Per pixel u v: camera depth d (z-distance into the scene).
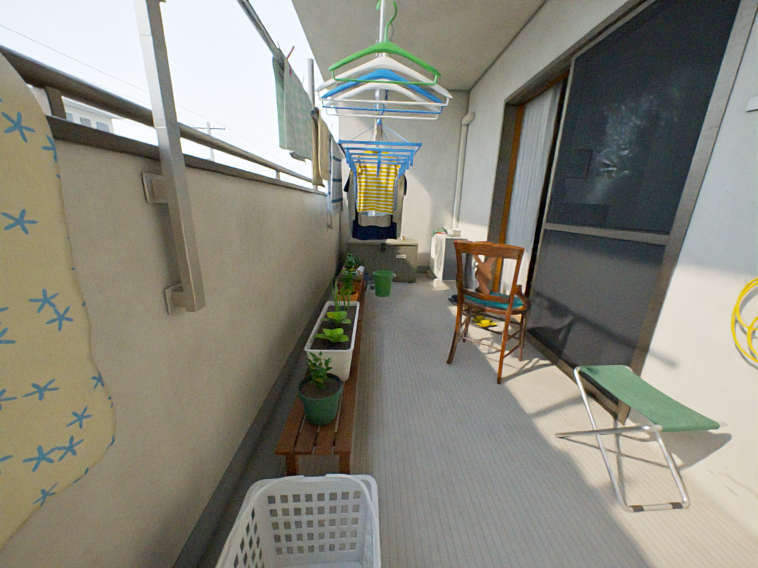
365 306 2.833
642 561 0.826
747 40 0.925
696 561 0.830
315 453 0.929
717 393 0.989
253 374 1.145
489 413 1.405
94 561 0.490
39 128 0.352
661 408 0.953
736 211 0.947
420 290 3.427
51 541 0.422
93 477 0.485
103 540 0.506
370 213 2.292
